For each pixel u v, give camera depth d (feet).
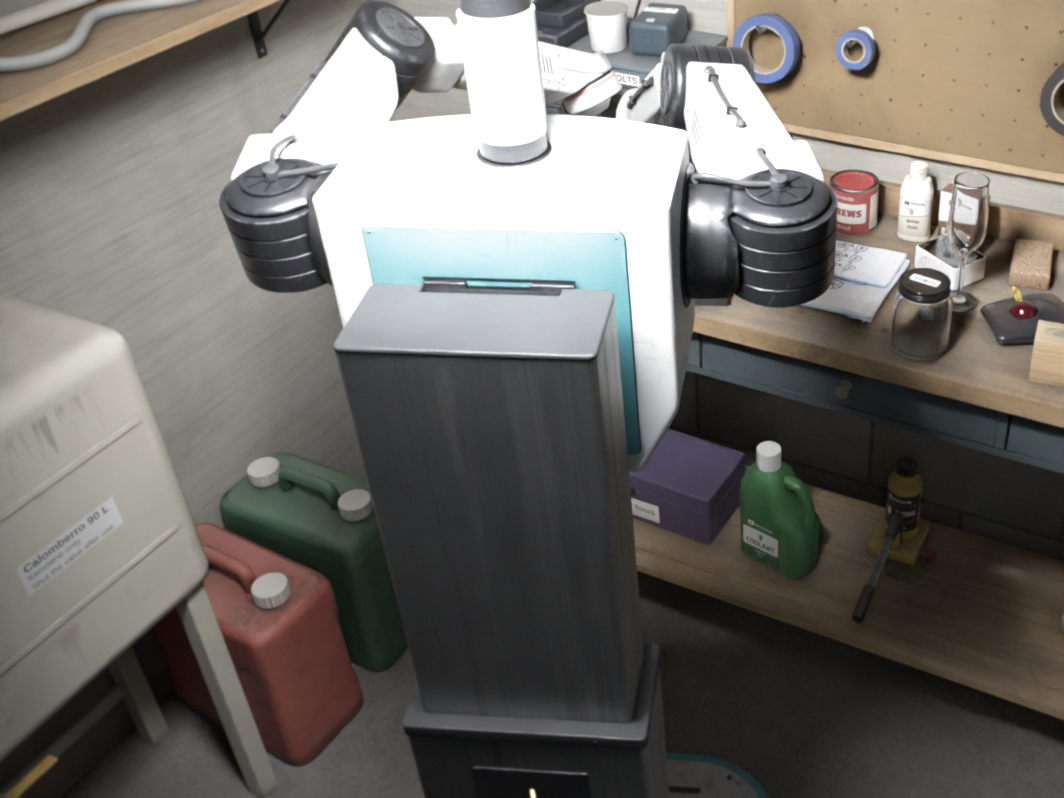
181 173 6.699
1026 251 6.352
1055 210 6.481
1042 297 5.943
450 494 3.357
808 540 7.260
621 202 3.246
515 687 3.816
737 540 7.697
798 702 7.421
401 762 7.105
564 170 3.414
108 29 5.459
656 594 8.192
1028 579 7.372
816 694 7.470
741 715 7.347
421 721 3.897
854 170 6.754
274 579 6.676
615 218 3.257
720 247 3.516
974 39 6.098
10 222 5.827
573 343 3.088
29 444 4.861
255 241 3.638
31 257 5.974
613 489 3.381
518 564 3.495
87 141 6.110
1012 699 6.667
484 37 3.217
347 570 7.116
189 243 6.866
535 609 3.599
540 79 3.380
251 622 6.561
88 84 6.040
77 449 5.080
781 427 8.207
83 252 6.240
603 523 3.373
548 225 3.287
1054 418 5.431
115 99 6.203
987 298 6.147
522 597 3.574
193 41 6.566
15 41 5.348
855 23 6.340
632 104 5.698
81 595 5.279
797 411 8.063
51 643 5.191
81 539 5.206
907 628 7.061
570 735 3.845
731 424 8.405
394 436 3.251
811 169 3.731
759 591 7.325
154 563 5.625
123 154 6.324
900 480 7.350
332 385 8.303
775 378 6.179
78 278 6.249
